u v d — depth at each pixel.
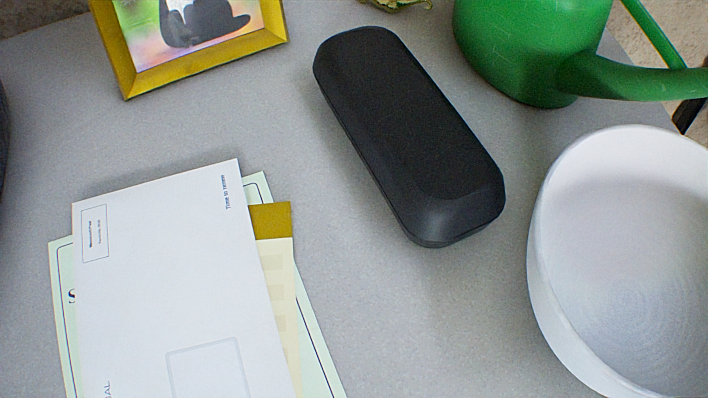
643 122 0.353
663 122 0.354
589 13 0.286
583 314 0.266
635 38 0.655
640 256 0.284
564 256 0.279
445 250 0.299
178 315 0.273
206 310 0.275
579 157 0.261
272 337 0.267
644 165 0.275
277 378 0.255
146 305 0.275
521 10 0.304
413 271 0.292
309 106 0.357
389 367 0.262
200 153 0.336
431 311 0.279
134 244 0.296
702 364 0.229
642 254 0.284
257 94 0.364
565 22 0.293
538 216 0.227
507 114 0.354
